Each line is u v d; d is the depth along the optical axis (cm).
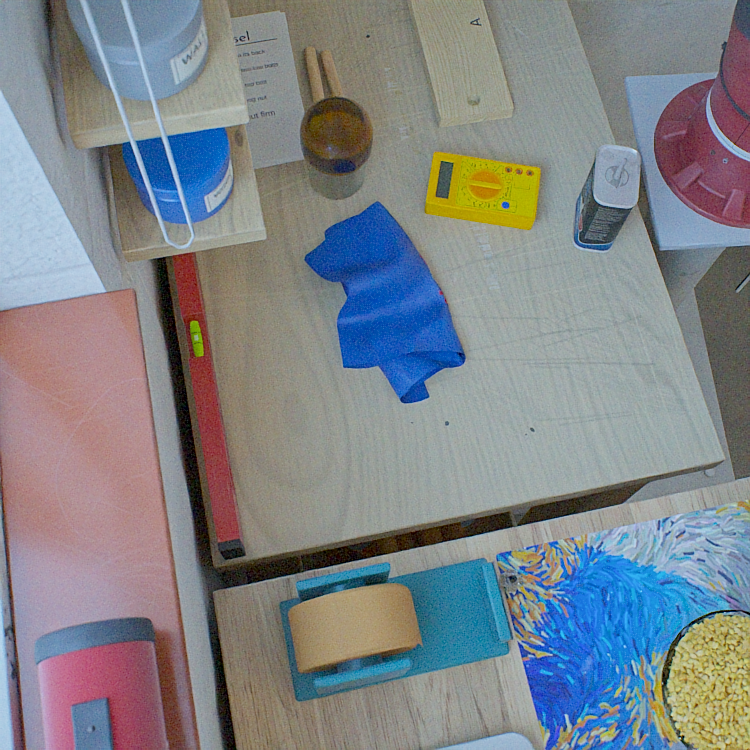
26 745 64.3
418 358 105.5
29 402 72.5
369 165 116.7
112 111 65.4
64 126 69.1
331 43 122.7
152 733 59.7
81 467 71.0
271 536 100.7
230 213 82.2
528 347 109.3
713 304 206.6
